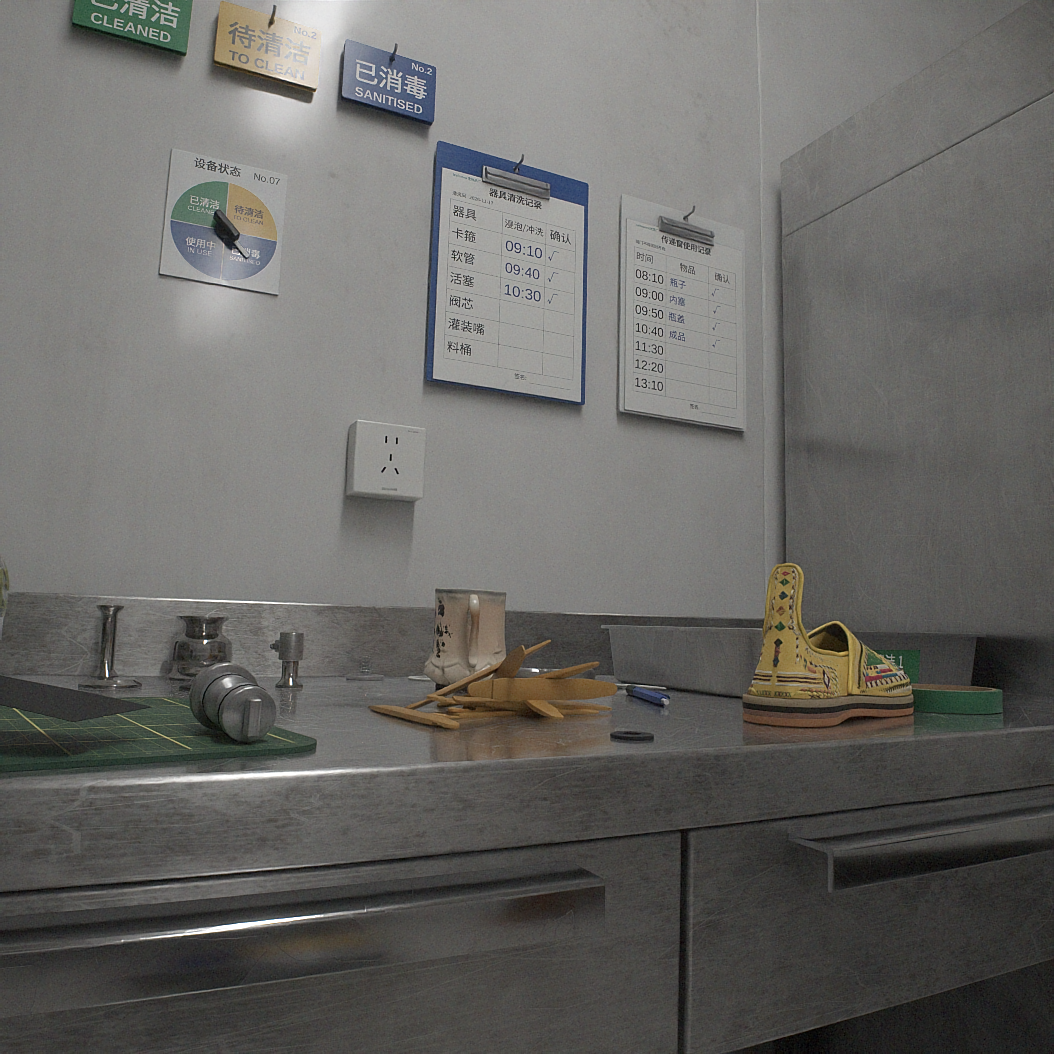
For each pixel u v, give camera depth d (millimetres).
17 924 296
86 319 878
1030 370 917
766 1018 455
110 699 402
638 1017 419
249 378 950
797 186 1273
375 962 330
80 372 872
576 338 1134
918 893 515
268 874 347
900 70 1523
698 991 436
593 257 1175
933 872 475
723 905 448
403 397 1031
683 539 1201
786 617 580
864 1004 488
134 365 896
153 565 888
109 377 884
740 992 448
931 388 1034
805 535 1210
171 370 913
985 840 497
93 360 878
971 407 981
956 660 873
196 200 936
